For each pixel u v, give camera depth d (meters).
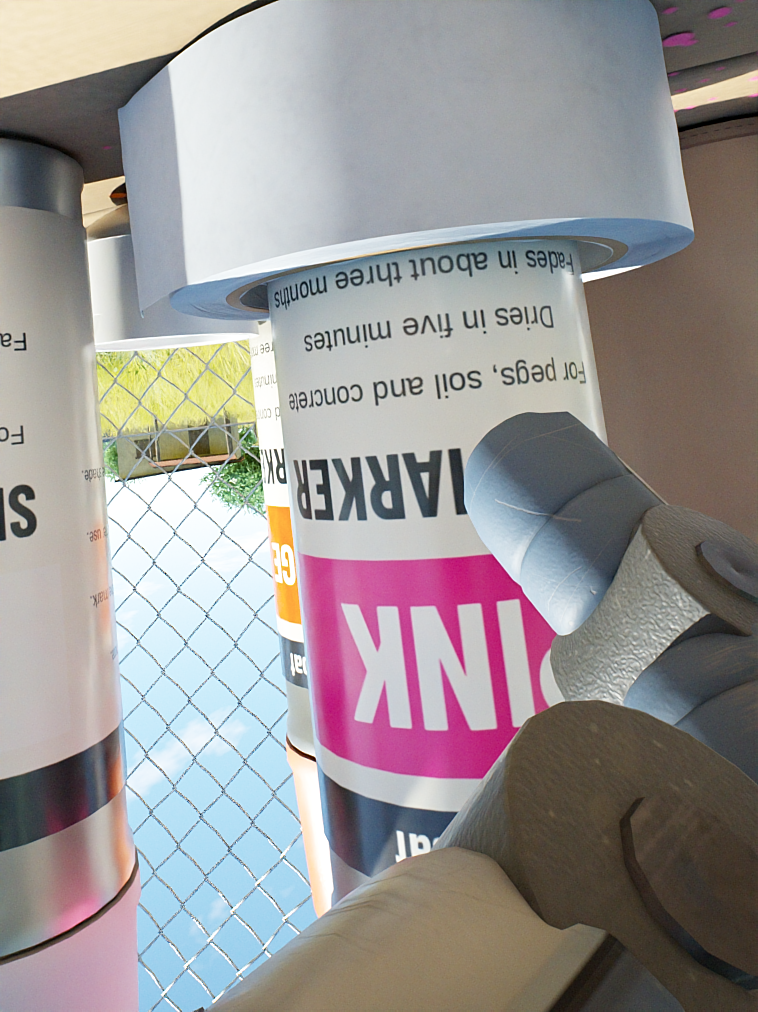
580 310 0.167
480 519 0.098
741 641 0.074
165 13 0.156
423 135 0.141
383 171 0.141
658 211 0.151
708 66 0.215
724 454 0.245
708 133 0.253
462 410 0.152
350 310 0.160
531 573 0.091
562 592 0.087
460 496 0.150
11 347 0.196
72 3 0.149
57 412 0.202
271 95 0.151
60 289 0.209
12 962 0.175
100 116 0.202
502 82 0.142
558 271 0.163
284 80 0.150
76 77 0.179
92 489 0.209
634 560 0.082
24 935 0.177
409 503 0.152
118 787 0.202
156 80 0.177
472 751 0.145
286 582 0.274
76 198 0.225
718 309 0.248
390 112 0.142
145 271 0.183
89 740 0.194
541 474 0.093
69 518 0.200
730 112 0.248
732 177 0.249
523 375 0.154
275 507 0.279
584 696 0.084
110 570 0.216
